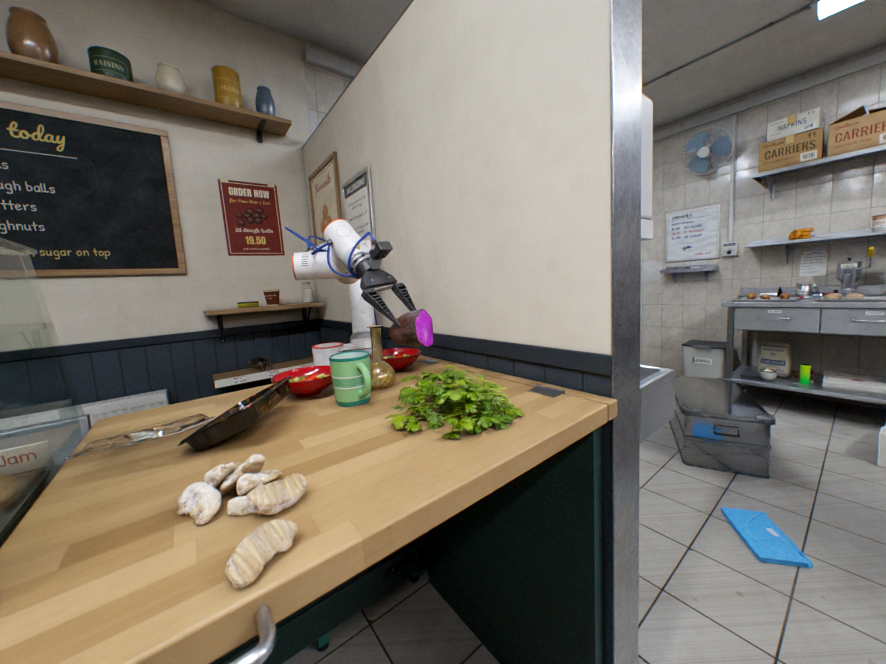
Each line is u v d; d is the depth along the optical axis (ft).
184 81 5.611
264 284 6.504
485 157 2.923
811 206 9.110
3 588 0.988
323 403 2.488
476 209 3.080
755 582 4.033
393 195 4.205
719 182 10.586
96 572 1.028
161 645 0.799
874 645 3.290
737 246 10.384
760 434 5.969
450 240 3.424
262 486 1.265
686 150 11.165
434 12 3.231
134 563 1.055
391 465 1.552
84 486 1.529
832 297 7.612
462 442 1.737
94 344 5.092
